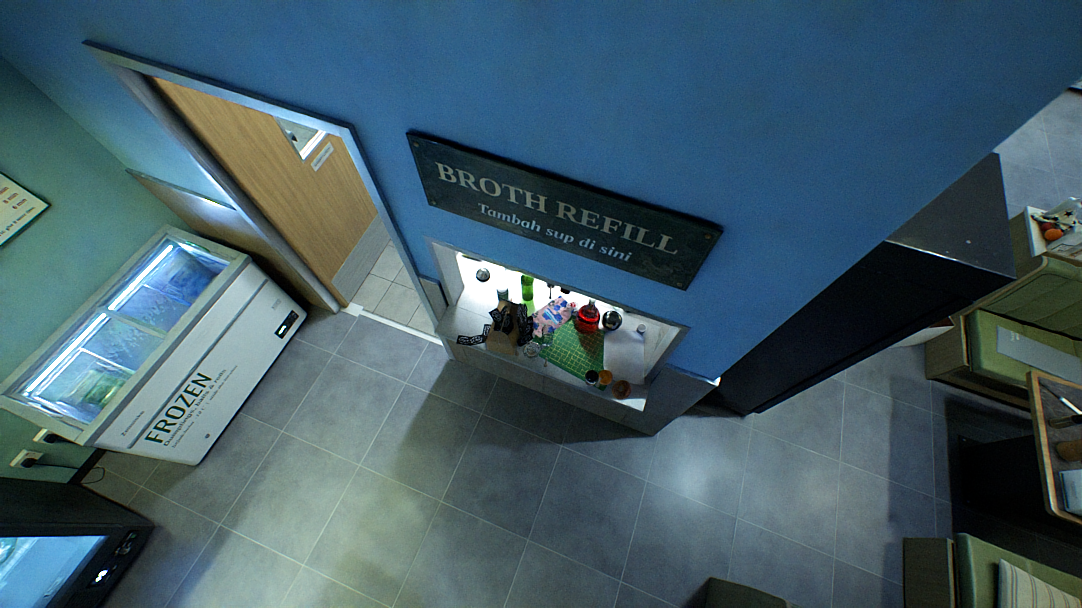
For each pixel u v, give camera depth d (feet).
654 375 7.080
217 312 8.334
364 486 9.226
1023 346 9.613
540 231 4.756
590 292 5.632
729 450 9.786
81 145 7.286
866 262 5.115
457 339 7.497
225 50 4.311
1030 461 8.540
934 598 7.953
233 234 8.804
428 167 4.537
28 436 7.982
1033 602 7.098
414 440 9.690
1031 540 9.129
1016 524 9.239
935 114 2.511
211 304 8.152
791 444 9.889
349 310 11.120
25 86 6.463
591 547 8.820
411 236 6.165
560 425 9.935
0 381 7.340
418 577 8.499
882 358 10.941
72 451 8.773
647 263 4.530
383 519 8.948
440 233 5.786
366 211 10.656
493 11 2.962
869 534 9.083
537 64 3.172
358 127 4.549
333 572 8.499
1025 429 10.211
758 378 8.430
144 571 8.429
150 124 6.240
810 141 2.907
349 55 3.767
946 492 9.513
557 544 8.827
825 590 8.599
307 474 9.305
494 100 3.593
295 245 8.728
